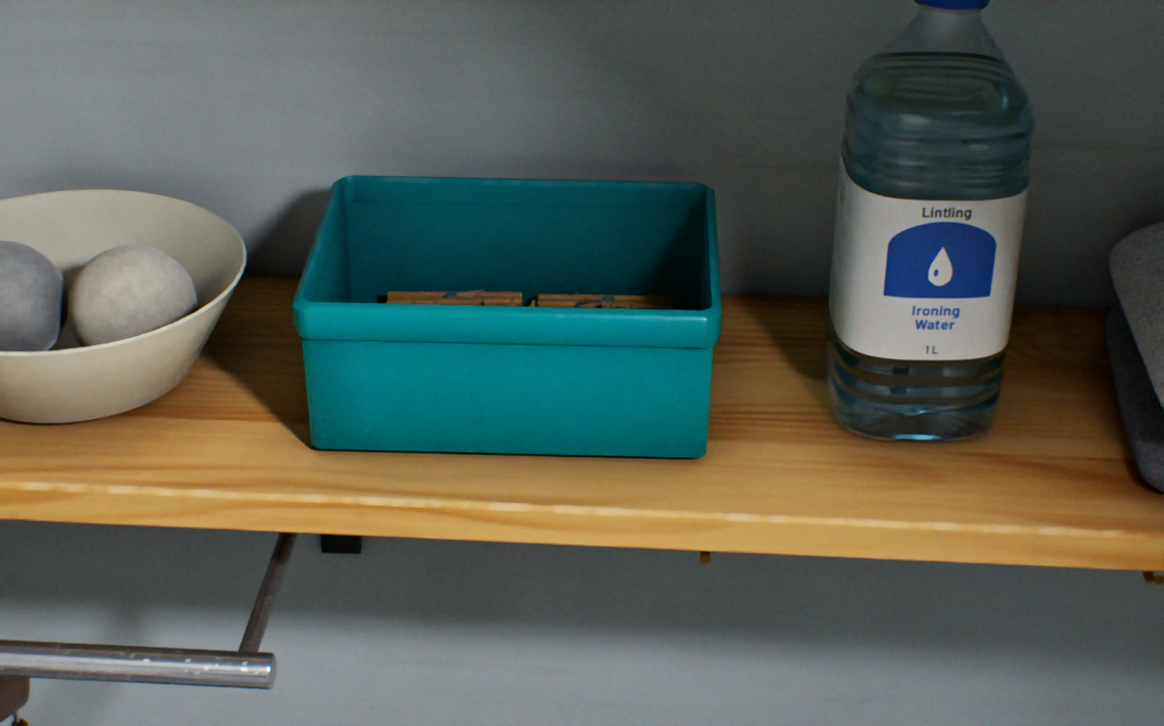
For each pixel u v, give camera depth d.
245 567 1.244
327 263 1.003
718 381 1.038
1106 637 1.226
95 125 1.101
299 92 1.084
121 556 1.246
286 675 1.284
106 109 1.096
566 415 0.956
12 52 1.083
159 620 1.269
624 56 1.061
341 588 1.247
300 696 1.292
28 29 1.076
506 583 1.236
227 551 1.239
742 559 1.215
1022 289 1.113
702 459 0.972
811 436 0.991
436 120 1.086
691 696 1.270
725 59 1.058
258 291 1.121
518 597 1.241
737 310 1.106
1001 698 1.254
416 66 1.072
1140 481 0.958
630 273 1.074
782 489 0.950
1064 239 1.096
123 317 0.992
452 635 1.259
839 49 1.051
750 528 0.932
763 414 1.009
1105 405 1.020
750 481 0.955
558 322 0.927
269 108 1.089
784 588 1.224
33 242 1.086
